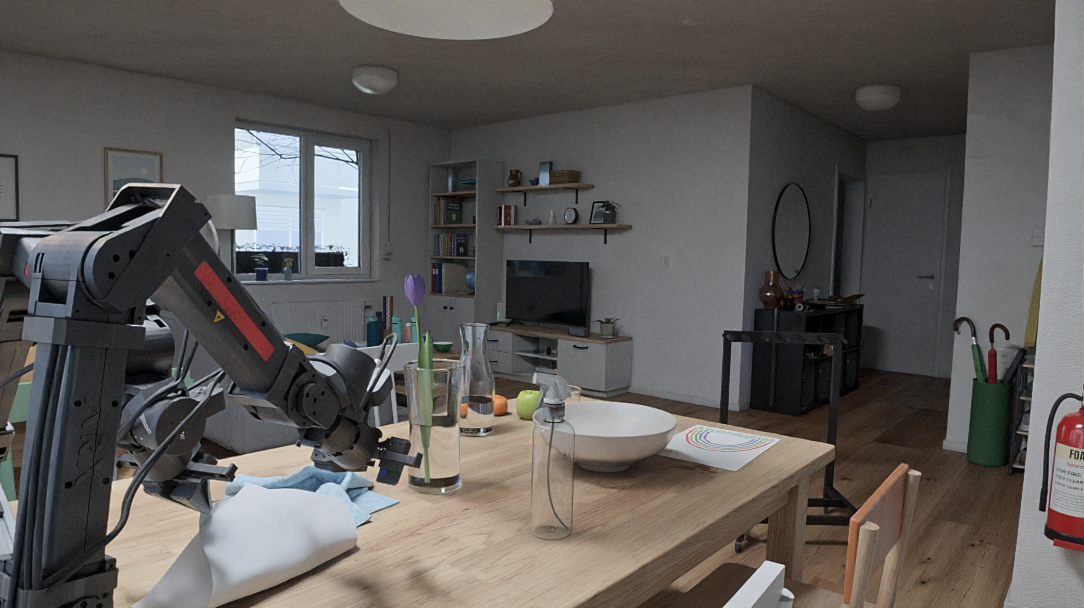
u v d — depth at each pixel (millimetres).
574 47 4130
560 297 5923
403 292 6751
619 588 873
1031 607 2083
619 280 5743
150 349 716
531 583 856
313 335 5487
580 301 5779
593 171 5867
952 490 3364
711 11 3439
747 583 580
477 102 5743
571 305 5846
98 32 3866
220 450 3802
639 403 5296
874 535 919
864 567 924
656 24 3668
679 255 5352
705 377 5252
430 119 6533
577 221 6010
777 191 5356
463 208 6932
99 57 4395
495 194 6498
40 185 4388
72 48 4179
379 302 6544
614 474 1294
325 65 4623
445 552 940
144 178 4871
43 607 457
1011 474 3603
